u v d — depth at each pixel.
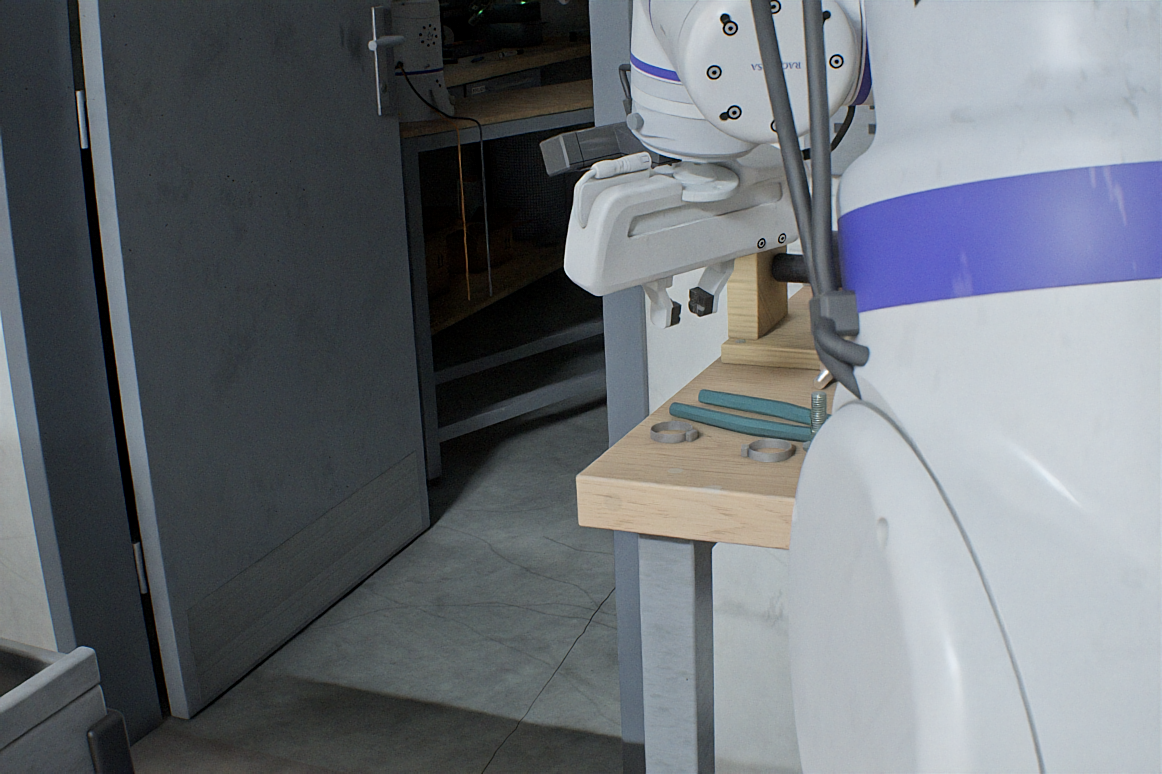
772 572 1.760
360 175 2.945
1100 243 0.327
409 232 3.409
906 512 0.338
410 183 3.383
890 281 0.370
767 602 1.774
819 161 0.393
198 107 2.428
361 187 2.952
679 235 1.045
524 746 2.407
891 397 0.366
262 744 2.437
